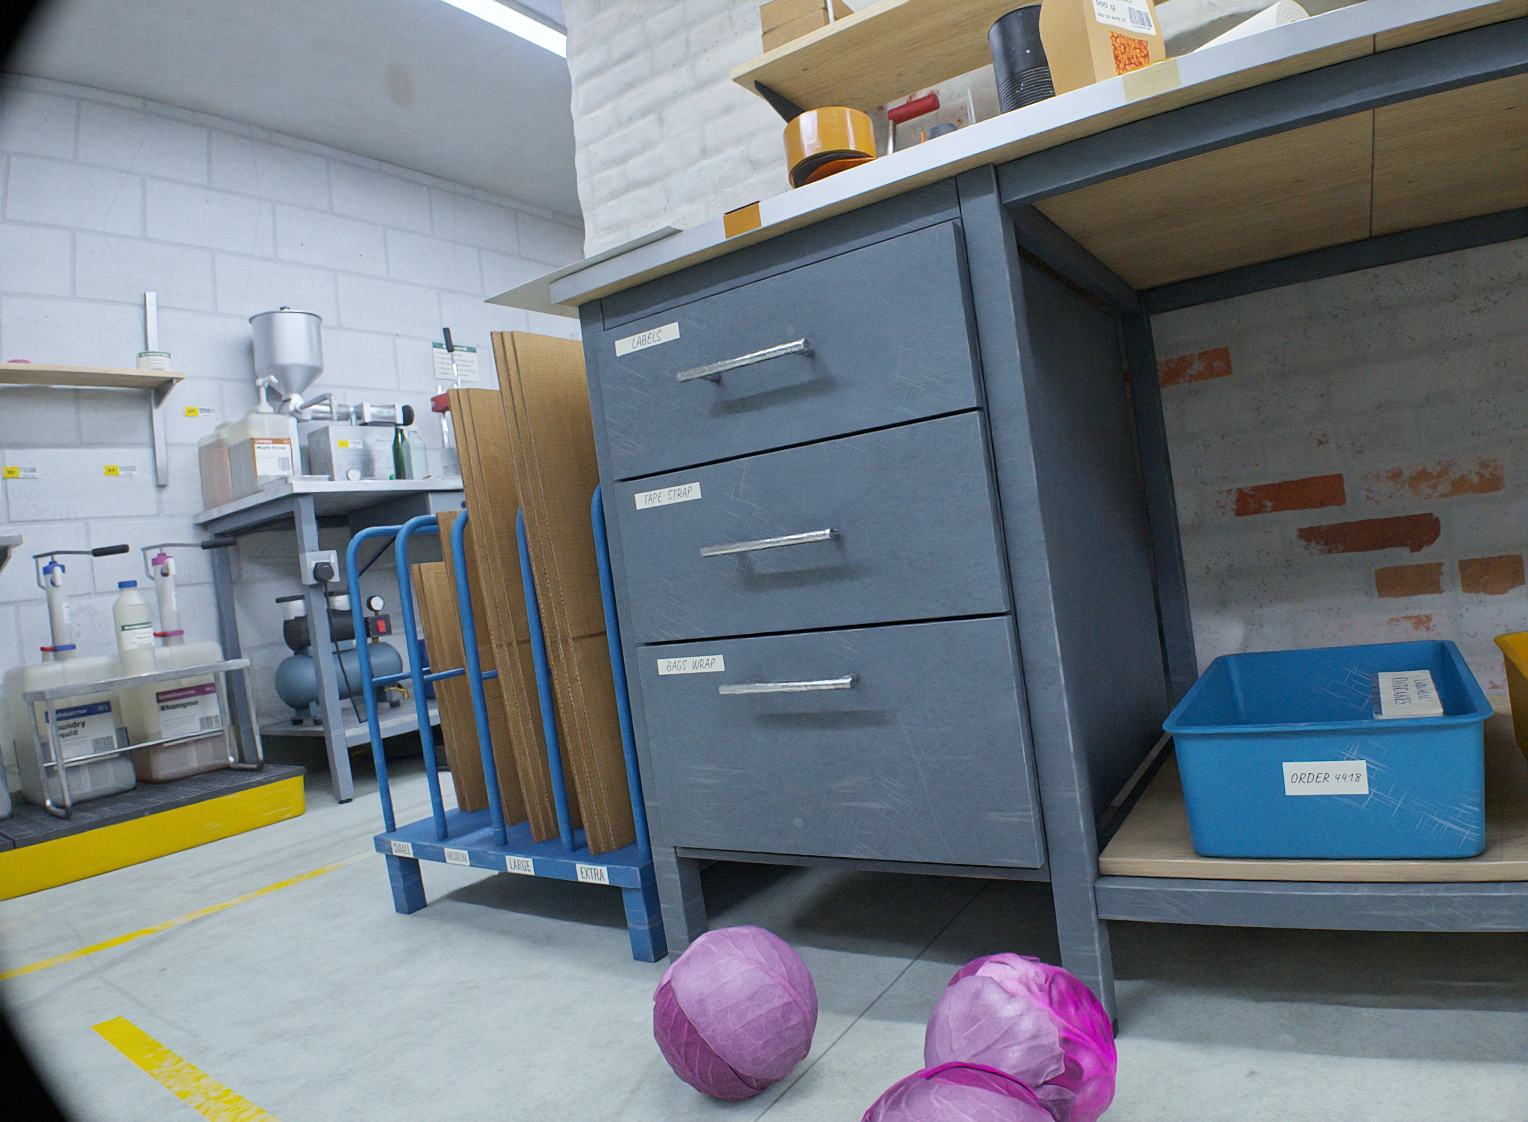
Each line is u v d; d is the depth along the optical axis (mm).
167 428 2561
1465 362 1272
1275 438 1407
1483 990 810
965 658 866
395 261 3354
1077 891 847
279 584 2838
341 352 3122
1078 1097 648
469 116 3133
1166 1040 835
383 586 3181
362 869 1710
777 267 963
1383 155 929
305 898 1552
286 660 2554
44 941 1340
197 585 2602
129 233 2481
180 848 1947
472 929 1342
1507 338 1246
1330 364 1364
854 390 905
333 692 2343
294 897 1562
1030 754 858
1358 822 758
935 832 894
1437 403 1299
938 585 875
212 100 2649
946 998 714
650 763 1094
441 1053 959
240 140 2821
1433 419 1297
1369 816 753
